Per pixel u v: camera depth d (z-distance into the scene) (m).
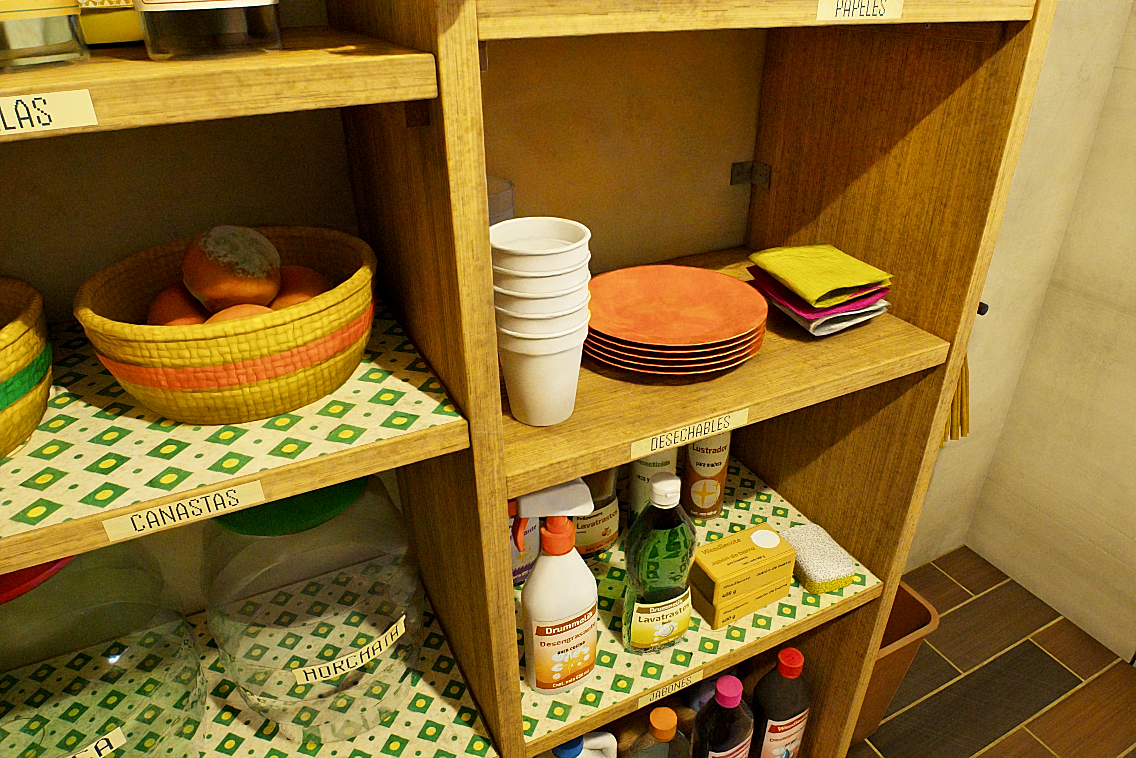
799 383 0.699
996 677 1.455
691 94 0.906
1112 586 1.473
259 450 0.506
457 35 0.413
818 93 0.859
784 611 0.902
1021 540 1.650
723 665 0.851
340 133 0.745
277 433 0.524
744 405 0.667
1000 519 1.690
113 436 0.523
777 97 0.921
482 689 0.745
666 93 0.890
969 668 1.477
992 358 1.486
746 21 0.495
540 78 0.813
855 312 0.763
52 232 0.668
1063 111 1.245
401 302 0.667
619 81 0.856
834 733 1.112
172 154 0.685
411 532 0.950
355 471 0.514
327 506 0.643
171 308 0.563
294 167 0.740
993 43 0.654
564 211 0.900
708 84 0.911
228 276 0.532
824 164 0.877
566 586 0.733
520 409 0.633
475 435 0.542
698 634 0.873
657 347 0.680
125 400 0.567
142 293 0.606
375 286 0.586
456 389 0.551
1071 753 1.303
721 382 0.702
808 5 0.511
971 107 0.689
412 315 0.636
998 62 0.654
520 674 0.826
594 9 0.445
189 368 0.485
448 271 0.497
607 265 0.963
